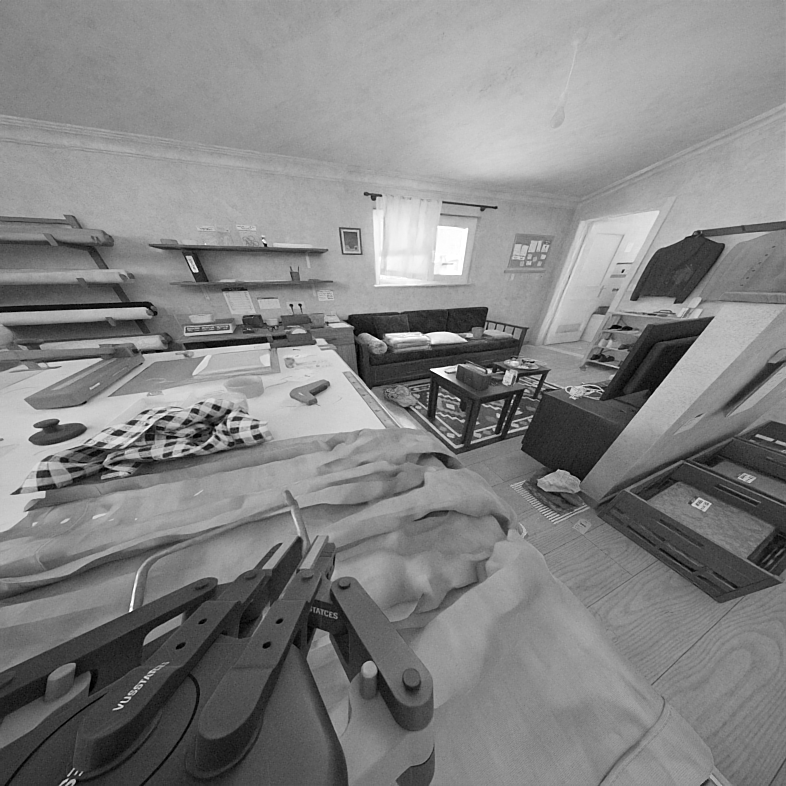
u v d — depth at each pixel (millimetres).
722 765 568
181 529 281
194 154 1664
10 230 1479
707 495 1092
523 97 1462
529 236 2952
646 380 1054
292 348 1110
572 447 1269
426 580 228
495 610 203
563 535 1072
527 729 171
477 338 2825
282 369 857
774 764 568
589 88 1438
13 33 987
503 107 1520
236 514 292
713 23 1154
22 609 214
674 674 697
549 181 2408
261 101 1355
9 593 242
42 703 70
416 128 1627
